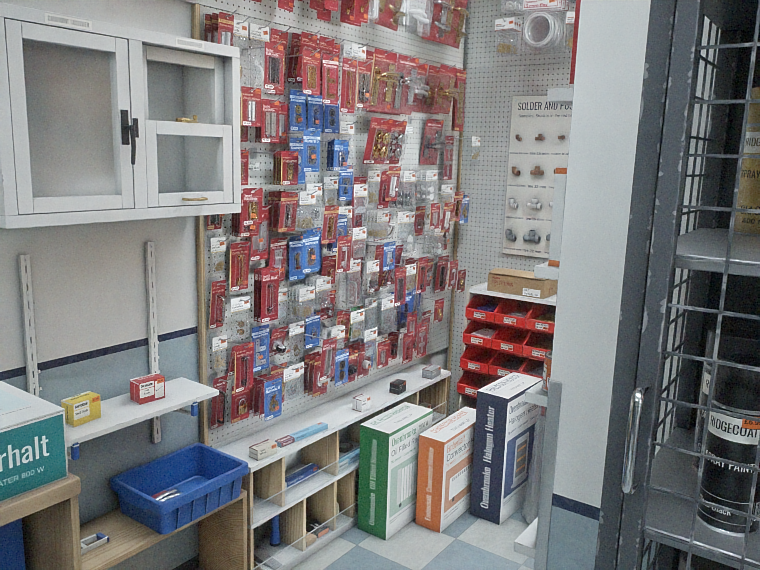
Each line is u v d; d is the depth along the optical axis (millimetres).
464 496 3070
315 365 2768
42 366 1932
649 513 815
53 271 1921
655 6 681
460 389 3473
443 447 2838
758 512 772
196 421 2428
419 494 2944
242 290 2497
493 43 3454
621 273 1131
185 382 2267
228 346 2478
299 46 2515
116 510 2186
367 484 2861
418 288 3220
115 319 2104
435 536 2887
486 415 2954
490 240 3616
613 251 1134
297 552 2682
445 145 3466
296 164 2515
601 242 1144
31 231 1854
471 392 3436
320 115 2664
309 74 2414
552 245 1377
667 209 689
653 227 699
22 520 1595
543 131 3351
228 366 2492
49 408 1411
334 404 2970
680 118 670
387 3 2802
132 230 2110
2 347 1833
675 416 1083
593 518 1220
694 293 1041
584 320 1180
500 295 3355
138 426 2227
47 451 1394
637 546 756
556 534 1268
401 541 2842
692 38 654
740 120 989
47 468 1399
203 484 2126
